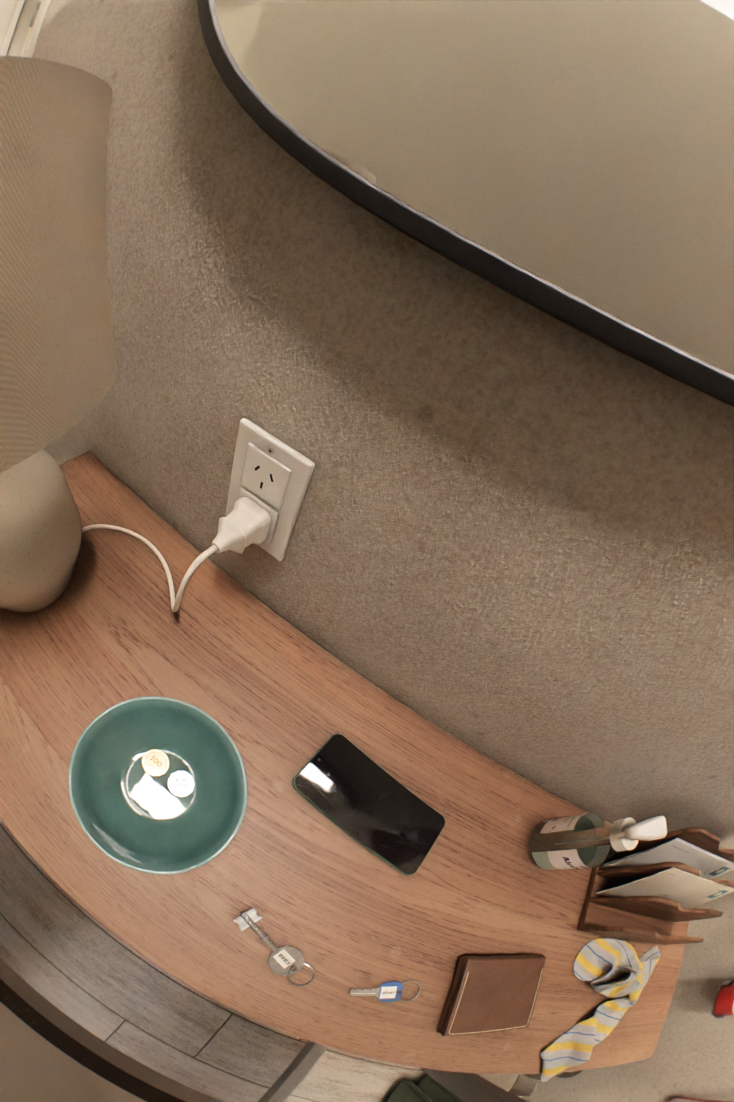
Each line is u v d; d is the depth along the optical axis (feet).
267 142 0.477
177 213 0.653
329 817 0.887
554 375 0.523
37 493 0.756
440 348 0.596
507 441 0.627
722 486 0.440
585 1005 0.458
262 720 1.053
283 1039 1.153
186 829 0.724
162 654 1.071
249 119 0.451
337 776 0.980
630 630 0.673
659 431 0.470
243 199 0.576
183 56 0.355
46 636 0.929
